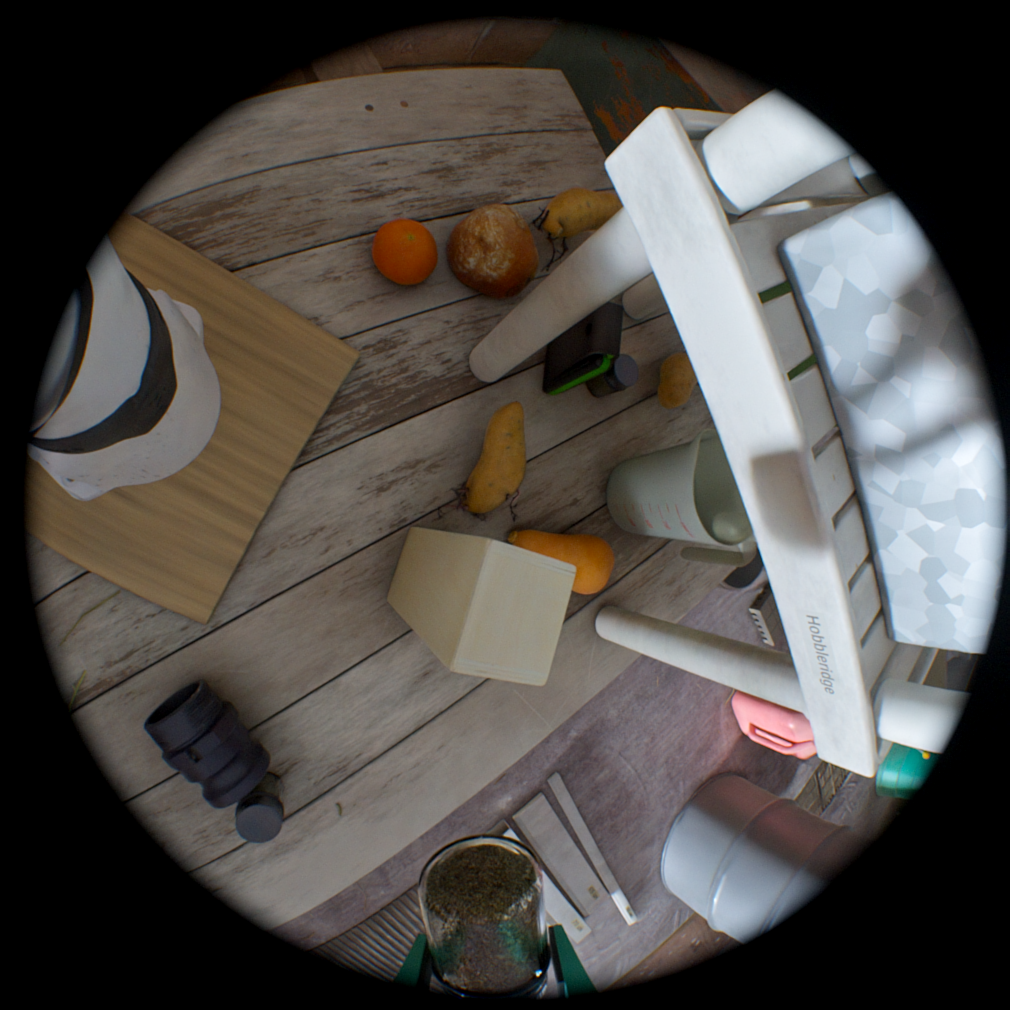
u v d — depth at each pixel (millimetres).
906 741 229
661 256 207
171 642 336
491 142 481
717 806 1618
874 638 253
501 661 247
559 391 489
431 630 279
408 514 432
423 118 442
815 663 250
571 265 281
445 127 454
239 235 363
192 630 344
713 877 1416
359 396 413
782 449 206
